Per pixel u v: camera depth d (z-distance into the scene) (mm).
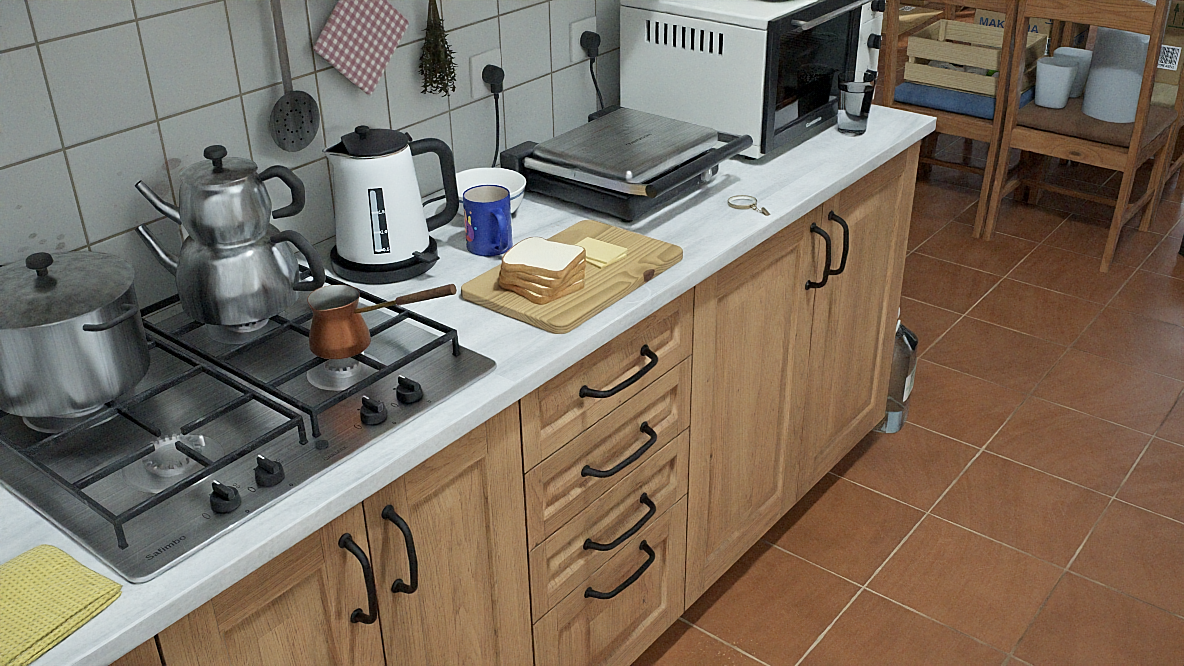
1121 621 2426
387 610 1570
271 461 1400
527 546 1803
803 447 2566
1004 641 2382
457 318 1780
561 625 1956
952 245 4041
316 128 1898
